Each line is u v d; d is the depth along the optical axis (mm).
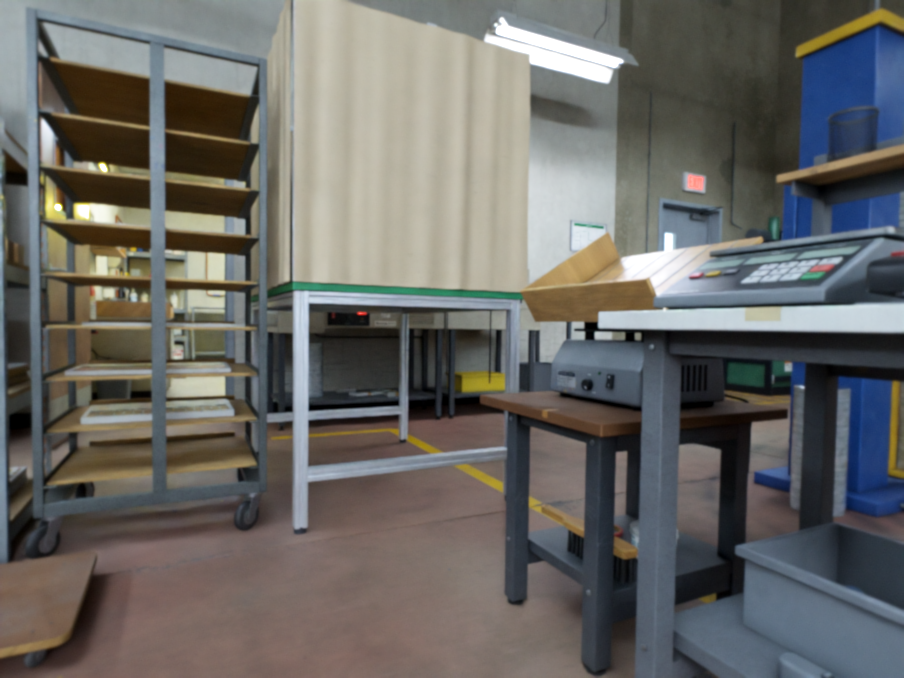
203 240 1950
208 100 1889
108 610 1360
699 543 1407
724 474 1319
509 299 2209
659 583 922
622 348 1257
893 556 994
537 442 3420
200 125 2129
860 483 2253
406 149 1969
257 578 1542
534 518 2059
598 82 5626
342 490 2372
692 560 1302
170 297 7773
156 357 1744
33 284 1597
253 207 2714
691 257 1325
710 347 837
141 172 7429
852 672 805
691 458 3054
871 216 2211
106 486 2381
